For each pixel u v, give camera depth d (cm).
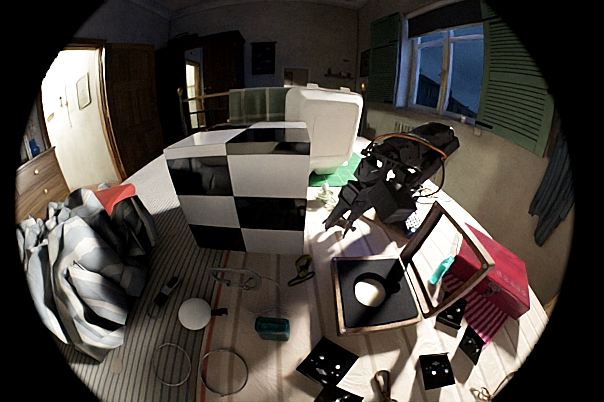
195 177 20.8
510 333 8.2
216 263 26.8
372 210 38.7
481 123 68.0
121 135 146.6
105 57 74.0
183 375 10.9
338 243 31.2
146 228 23.7
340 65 258.7
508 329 9.0
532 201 36.1
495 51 31.1
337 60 252.7
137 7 70.9
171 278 22.2
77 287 8.1
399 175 27.7
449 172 114.5
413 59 136.0
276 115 120.3
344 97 36.0
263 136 20.6
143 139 186.5
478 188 84.4
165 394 7.8
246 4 170.5
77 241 10.2
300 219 24.3
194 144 18.8
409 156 22.7
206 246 28.7
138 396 5.9
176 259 26.4
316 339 17.0
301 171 20.2
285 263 27.3
